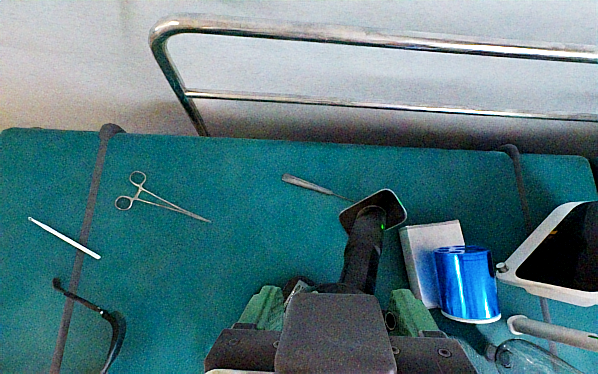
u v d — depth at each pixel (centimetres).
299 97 52.1
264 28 36.1
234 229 53.3
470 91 65.6
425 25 47.8
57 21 48.3
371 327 8.5
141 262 50.4
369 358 7.3
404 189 58.3
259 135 89.9
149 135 57.0
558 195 61.0
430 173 59.7
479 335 52.2
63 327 46.7
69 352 46.1
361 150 59.7
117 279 49.4
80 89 67.1
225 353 10.7
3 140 53.8
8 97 71.0
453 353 10.3
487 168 61.2
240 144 57.8
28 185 52.1
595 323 54.7
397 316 15.0
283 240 53.6
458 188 59.4
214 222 53.3
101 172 53.8
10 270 48.4
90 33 50.7
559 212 57.8
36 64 58.9
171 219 52.8
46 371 45.2
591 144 92.4
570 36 49.8
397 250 54.9
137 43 52.8
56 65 59.1
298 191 56.2
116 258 50.2
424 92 66.3
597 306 55.5
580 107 71.5
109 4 44.9
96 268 49.6
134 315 48.2
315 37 37.0
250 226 53.7
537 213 59.5
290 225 54.4
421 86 64.1
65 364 45.6
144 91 67.5
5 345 45.6
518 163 62.0
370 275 20.2
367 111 74.9
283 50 54.0
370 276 20.2
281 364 7.4
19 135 54.3
